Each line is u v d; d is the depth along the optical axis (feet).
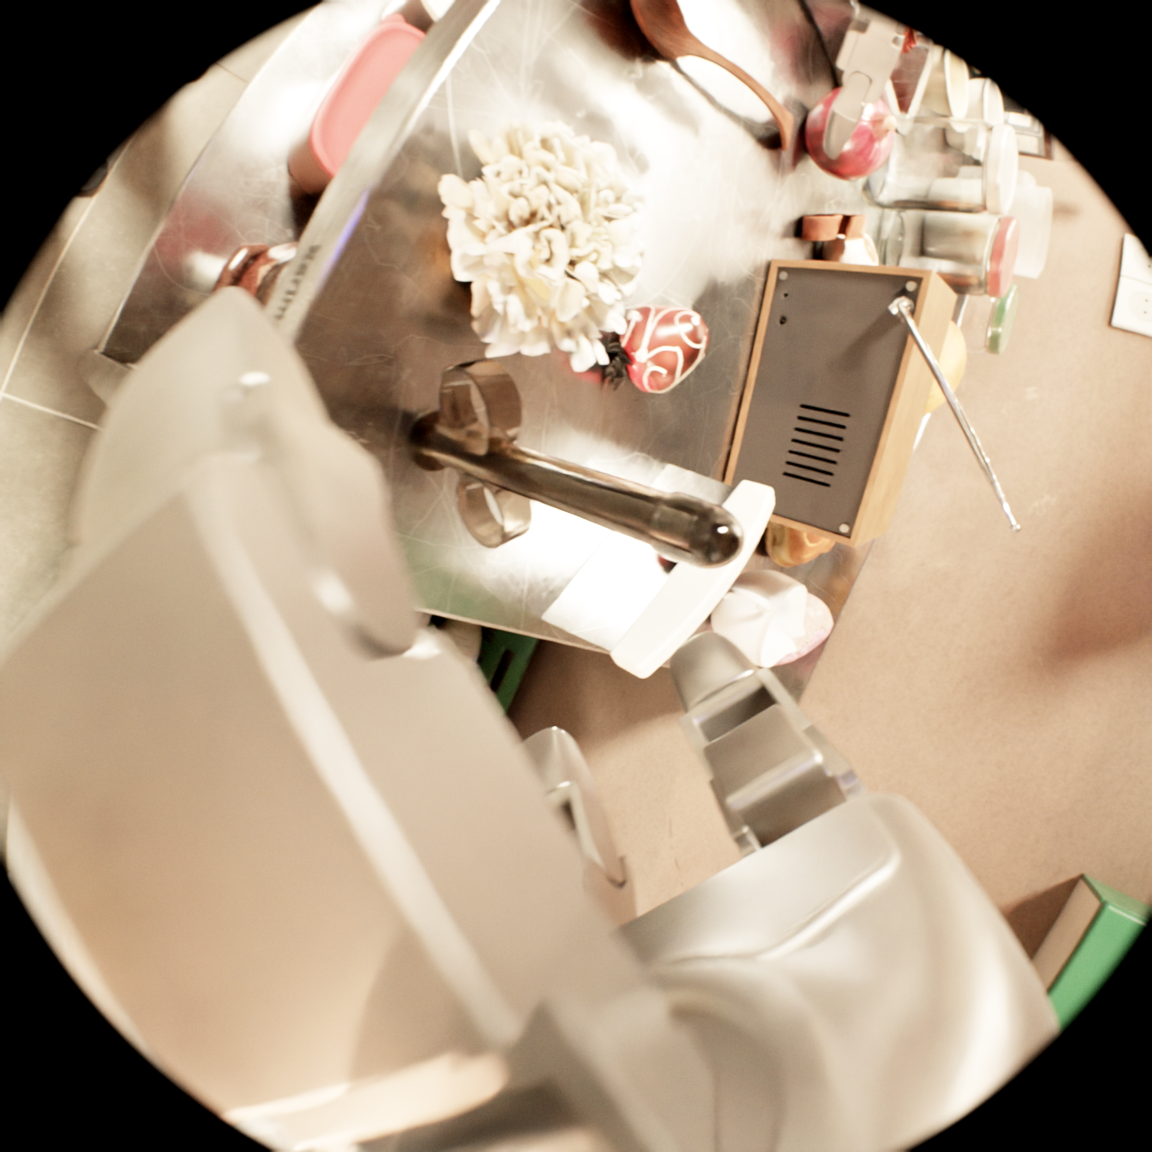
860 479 1.339
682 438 1.363
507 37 0.686
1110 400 2.010
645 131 0.928
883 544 2.425
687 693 0.480
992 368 2.303
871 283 1.217
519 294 0.758
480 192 0.666
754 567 1.984
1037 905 1.811
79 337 2.345
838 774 0.326
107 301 2.378
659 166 0.984
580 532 1.210
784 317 1.389
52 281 2.140
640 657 1.045
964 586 2.209
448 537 0.958
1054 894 1.789
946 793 2.081
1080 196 2.158
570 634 1.321
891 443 1.304
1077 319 2.127
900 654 2.292
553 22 0.720
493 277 0.728
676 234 1.086
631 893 0.431
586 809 0.455
